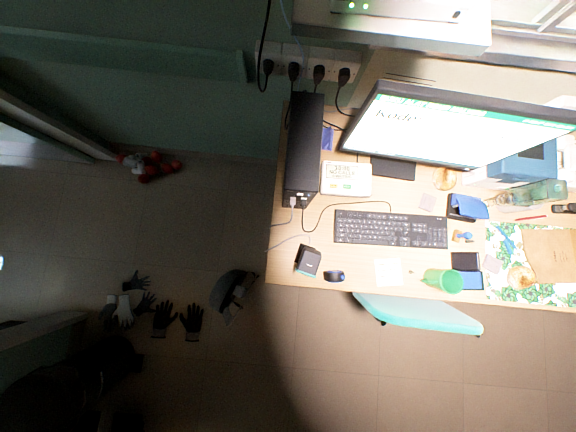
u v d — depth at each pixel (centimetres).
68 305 147.8
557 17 56.2
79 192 157.0
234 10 57.4
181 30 64.4
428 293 81.4
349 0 29.4
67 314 141.1
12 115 106.4
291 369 146.9
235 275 123.1
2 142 132.6
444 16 30.6
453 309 87.1
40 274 149.6
